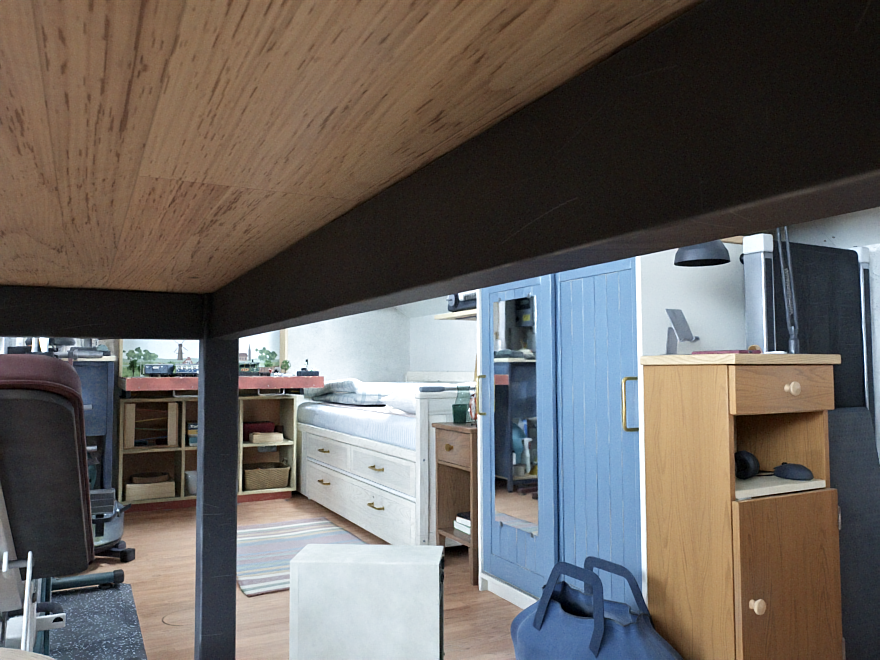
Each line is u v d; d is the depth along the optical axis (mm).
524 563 2343
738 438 1936
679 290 1929
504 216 178
